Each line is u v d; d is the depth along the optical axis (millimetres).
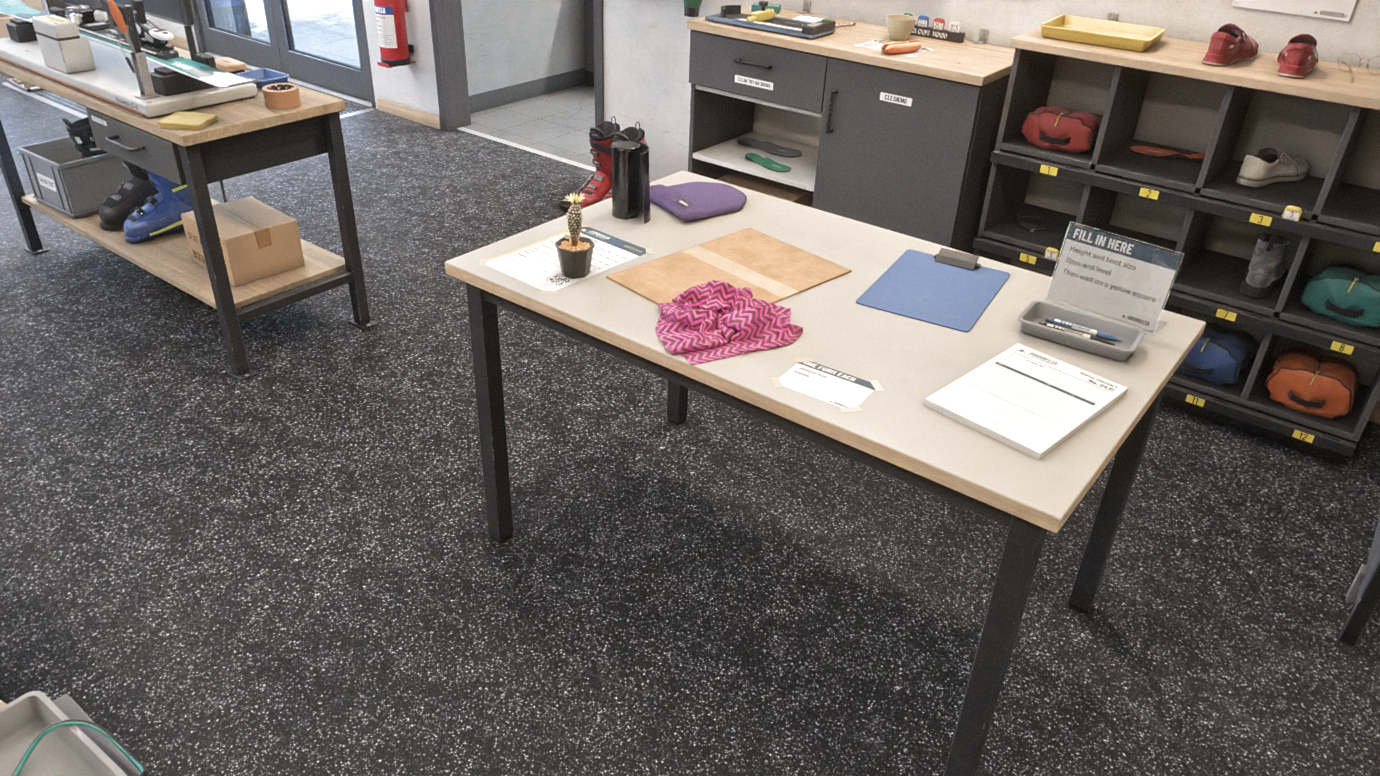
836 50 3156
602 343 1883
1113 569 2403
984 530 2515
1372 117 2716
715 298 1856
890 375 1694
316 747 1884
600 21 4294
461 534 2433
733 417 2931
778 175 3544
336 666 2058
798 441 2834
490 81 5570
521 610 2216
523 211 4293
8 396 2896
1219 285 2875
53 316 3327
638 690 2030
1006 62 3066
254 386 2989
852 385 1660
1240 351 2914
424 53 5119
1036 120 2973
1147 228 3201
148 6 3049
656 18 4116
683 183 2438
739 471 2699
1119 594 2327
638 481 2644
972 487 1440
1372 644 2214
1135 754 1935
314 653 2086
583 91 6024
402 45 5051
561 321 1874
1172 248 3106
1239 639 2214
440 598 2239
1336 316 2687
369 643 2115
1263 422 2857
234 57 6333
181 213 3379
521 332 3342
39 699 1355
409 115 5379
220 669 2040
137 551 2340
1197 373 2969
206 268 3172
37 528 2398
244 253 3047
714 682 2055
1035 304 1891
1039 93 3151
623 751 1900
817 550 2426
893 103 3118
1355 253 2869
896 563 2395
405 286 3616
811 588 2309
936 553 2432
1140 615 2269
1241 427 2965
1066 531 2523
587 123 5452
